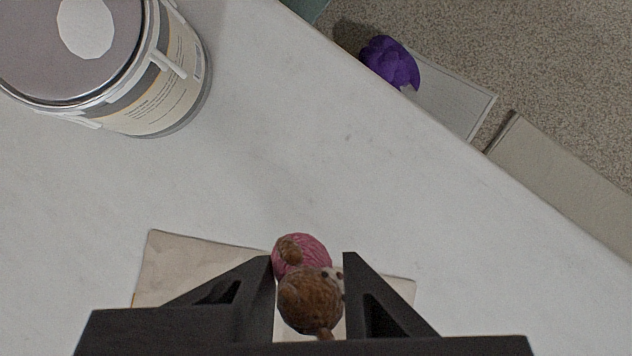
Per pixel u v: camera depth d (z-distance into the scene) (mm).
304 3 1082
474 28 1120
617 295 365
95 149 396
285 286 117
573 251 368
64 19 271
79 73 270
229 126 390
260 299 124
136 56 273
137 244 390
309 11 1080
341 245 379
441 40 1124
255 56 392
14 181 399
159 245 386
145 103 308
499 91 1109
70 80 270
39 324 391
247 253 382
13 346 392
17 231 396
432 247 375
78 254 392
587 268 367
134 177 393
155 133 375
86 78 268
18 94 274
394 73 1125
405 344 90
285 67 390
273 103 389
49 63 271
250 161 387
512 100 1107
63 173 396
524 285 369
